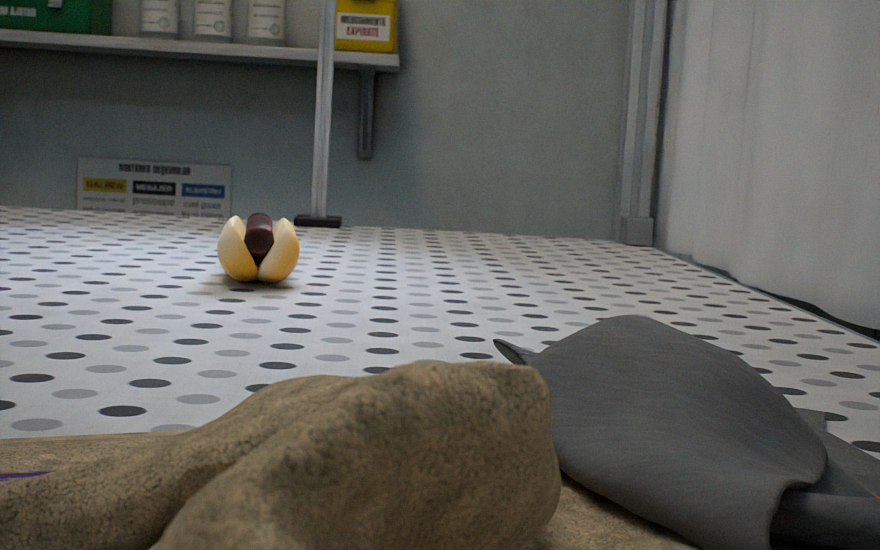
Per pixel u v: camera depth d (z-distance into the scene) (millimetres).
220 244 848
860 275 868
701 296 985
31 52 2198
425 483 229
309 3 2204
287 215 2249
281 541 192
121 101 2213
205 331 675
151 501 282
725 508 325
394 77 2226
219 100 2219
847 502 345
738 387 397
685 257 1811
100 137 2220
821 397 593
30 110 2210
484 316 798
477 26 2220
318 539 206
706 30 1360
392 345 666
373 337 688
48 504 296
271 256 847
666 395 398
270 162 2236
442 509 236
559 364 426
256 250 843
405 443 222
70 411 474
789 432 390
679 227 1401
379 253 1184
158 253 1065
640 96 1500
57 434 439
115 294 799
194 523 194
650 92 1491
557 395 415
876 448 494
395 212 2255
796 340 776
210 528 190
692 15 1383
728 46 1234
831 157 952
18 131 2213
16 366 553
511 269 1107
